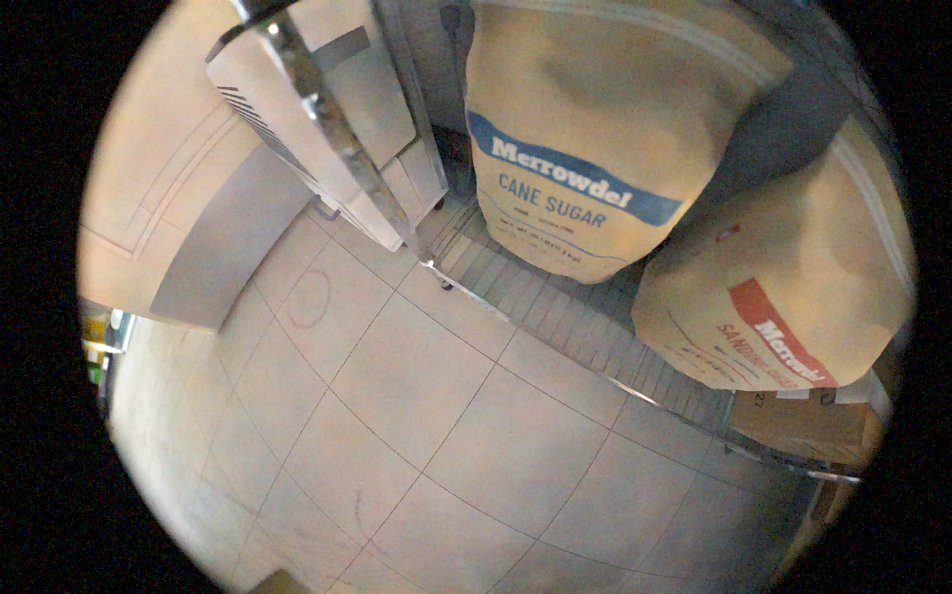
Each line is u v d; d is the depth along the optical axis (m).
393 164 0.366
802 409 0.139
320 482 0.353
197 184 0.297
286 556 0.238
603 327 0.489
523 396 0.442
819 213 0.079
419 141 0.387
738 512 0.267
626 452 0.384
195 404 0.380
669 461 0.364
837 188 0.065
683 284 0.213
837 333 0.082
